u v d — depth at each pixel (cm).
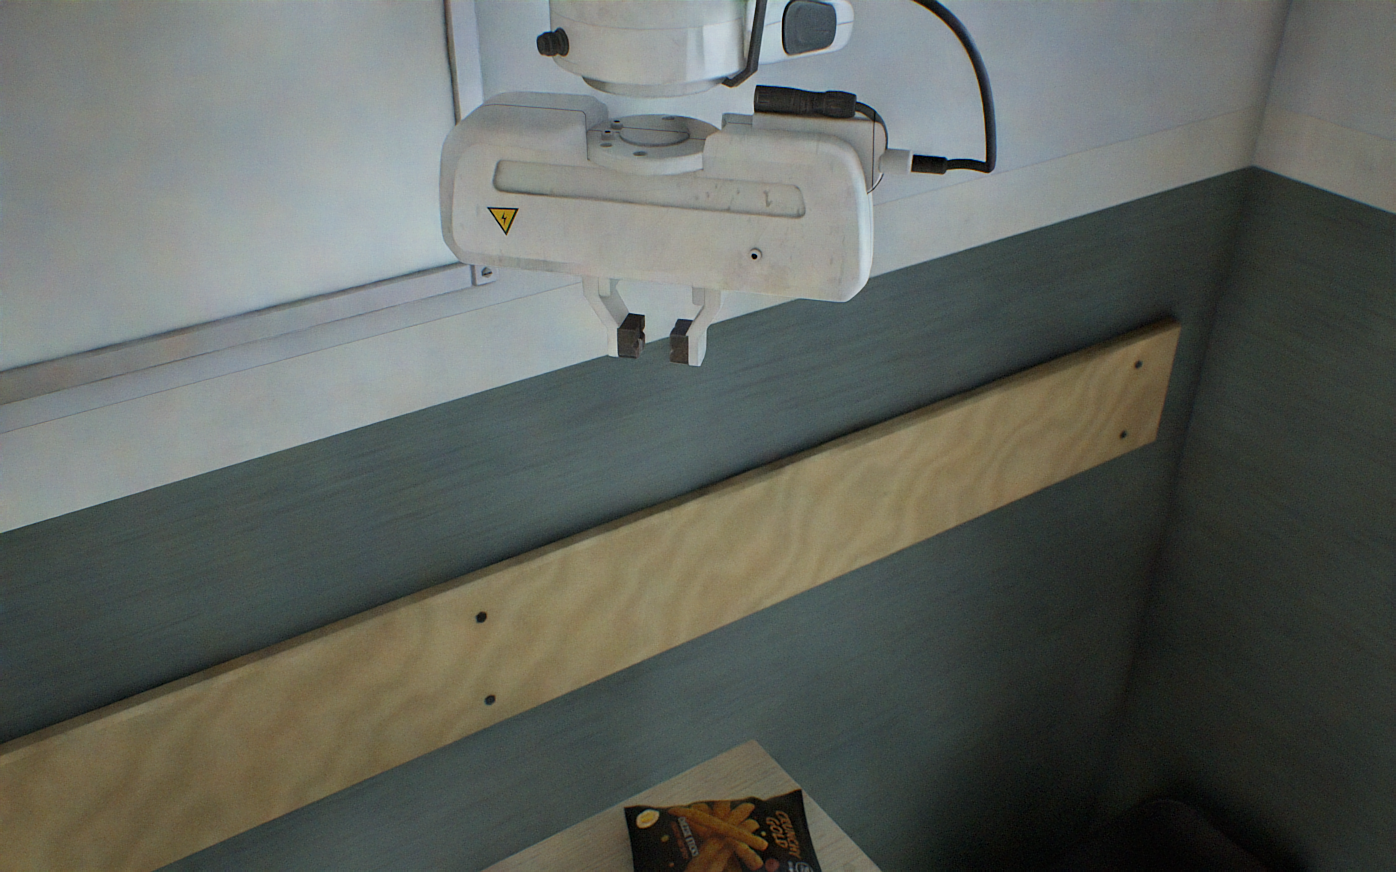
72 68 63.1
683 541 101.3
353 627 87.3
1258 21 115.5
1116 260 119.7
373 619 88.0
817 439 107.5
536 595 95.0
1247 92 119.3
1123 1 104.4
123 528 76.4
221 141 68.6
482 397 86.6
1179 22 109.5
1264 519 135.9
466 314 83.0
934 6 50.0
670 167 55.6
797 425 105.4
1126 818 146.2
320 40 69.1
